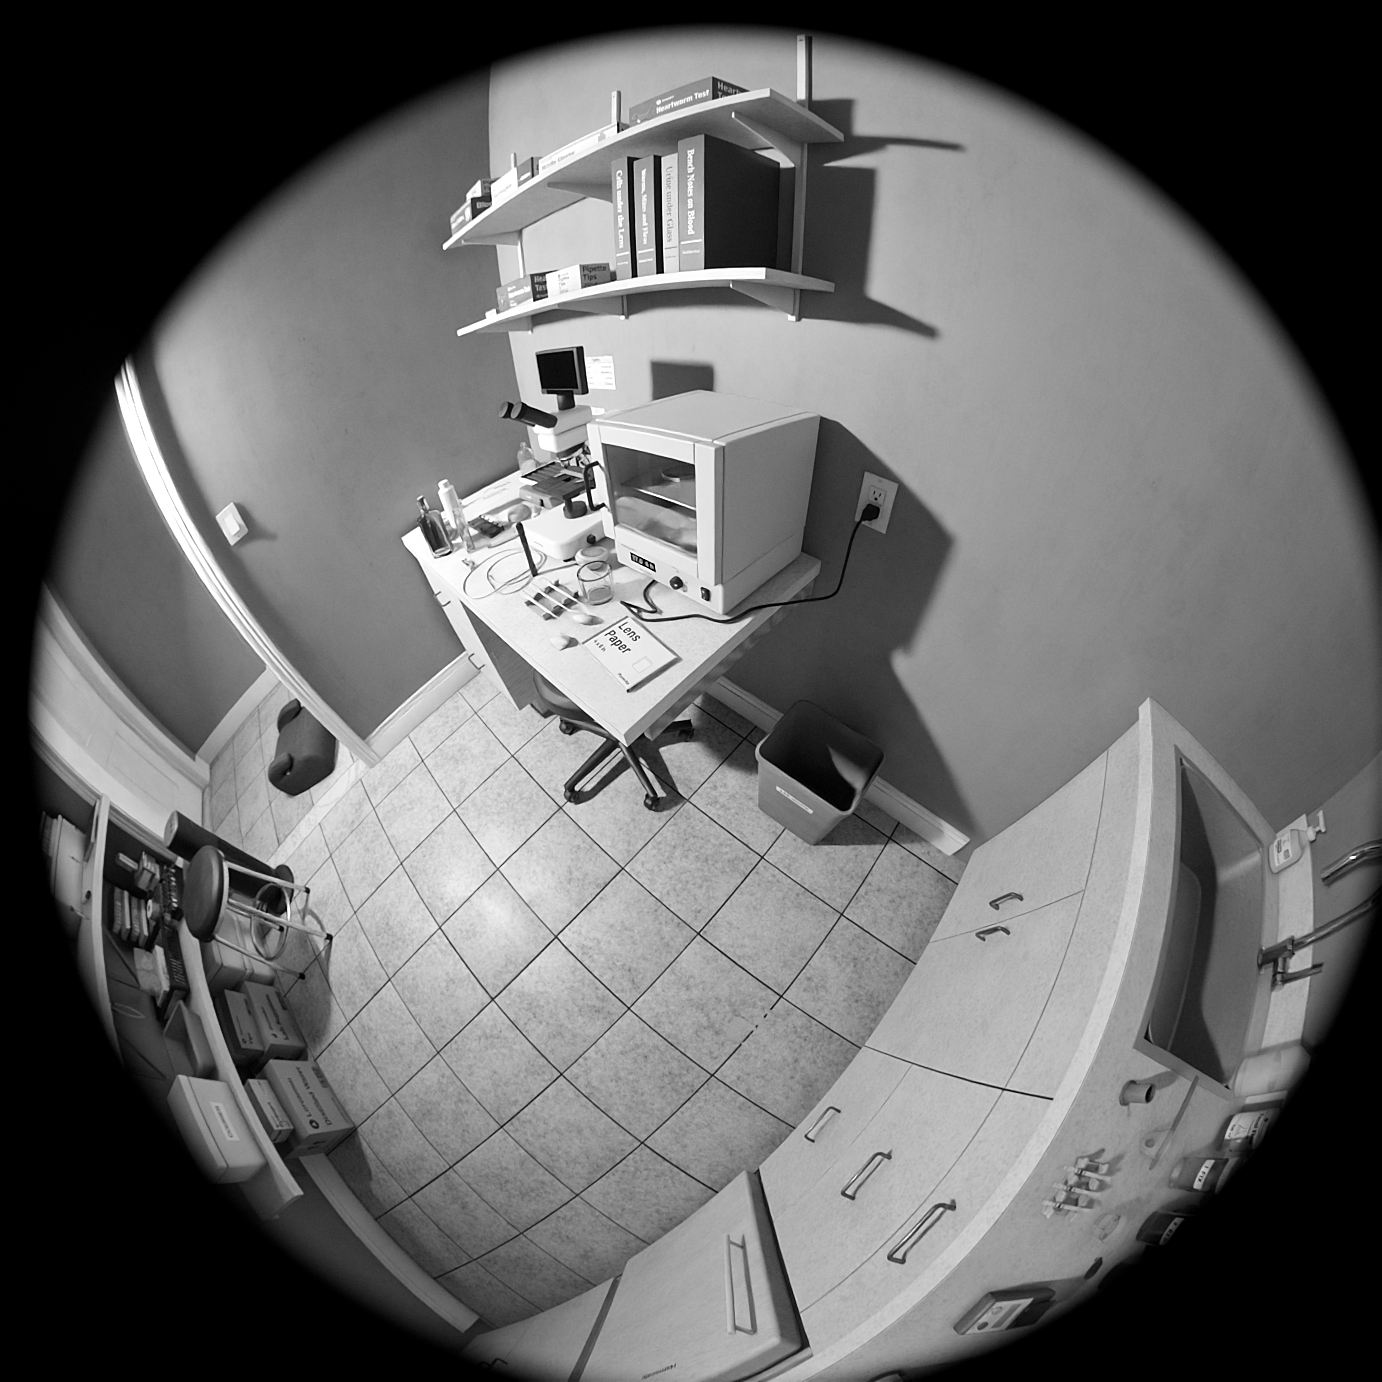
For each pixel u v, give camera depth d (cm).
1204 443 20.5
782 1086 86.4
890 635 91.0
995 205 16.7
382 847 122.3
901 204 24.7
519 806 135.8
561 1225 52.7
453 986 97.9
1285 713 24.2
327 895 107.6
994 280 27.7
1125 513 38.4
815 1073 88.3
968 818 109.7
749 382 68.1
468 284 66.5
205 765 127.9
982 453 50.7
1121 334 20.4
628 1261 43.8
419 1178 51.8
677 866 125.8
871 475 67.4
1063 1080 23.3
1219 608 31.5
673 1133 77.5
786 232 38.1
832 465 71.6
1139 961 26.7
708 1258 34.7
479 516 106.1
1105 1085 19.1
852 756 118.2
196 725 118.7
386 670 130.1
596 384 90.5
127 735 58.8
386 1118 63.4
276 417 48.5
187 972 35.9
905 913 115.3
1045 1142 17.8
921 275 33.9
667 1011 100.0
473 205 34.7
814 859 126.9
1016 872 77.7
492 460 120.9
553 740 151.5
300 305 30.6
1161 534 35.1
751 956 109.8
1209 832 40.5
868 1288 13.0
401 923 107.2
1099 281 16.5
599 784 141.6
